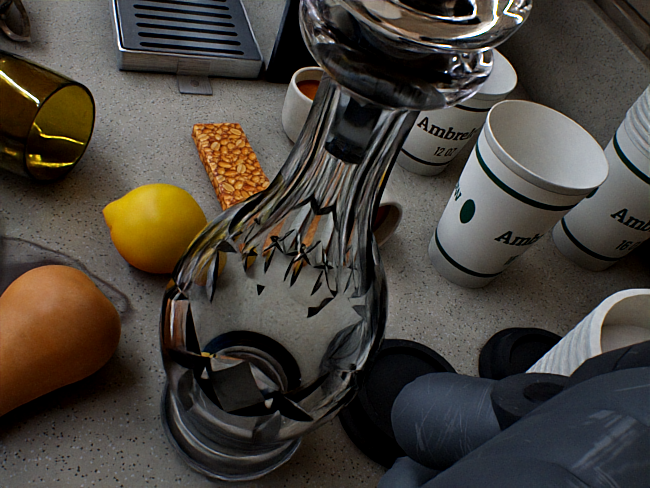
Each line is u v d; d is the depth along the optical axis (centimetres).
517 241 46.3
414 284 50.4
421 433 11.2
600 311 24.5
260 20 69.9
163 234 40.0
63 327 33.1
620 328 27.1
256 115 58.8
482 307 50.9
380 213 50.2
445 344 47.3
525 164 50.1
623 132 50.2
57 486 33.7
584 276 56.9
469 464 5.2
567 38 69.9
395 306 48.4
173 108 56.2
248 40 62.4
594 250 55.6
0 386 32.5
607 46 64.9
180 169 51.5
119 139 51.8
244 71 61.0
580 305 54.2
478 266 49.3
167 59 57.8
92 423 36.3
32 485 33.4
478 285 51.8
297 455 38.5
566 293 54.7
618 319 26.9
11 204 44.7
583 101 68.0
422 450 11.3
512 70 55.2
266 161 55.1
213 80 60.5
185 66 58.6
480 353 47.7
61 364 33.6
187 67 58.8
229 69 60.4
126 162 50.4
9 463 33.7
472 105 52.2
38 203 45.4
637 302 26.3
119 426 36.6
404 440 11.5
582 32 67.9
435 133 55.3
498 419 10.6
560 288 54.9
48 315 32.9
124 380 38.5
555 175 48.8
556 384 11.1
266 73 63.0
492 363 46.1
